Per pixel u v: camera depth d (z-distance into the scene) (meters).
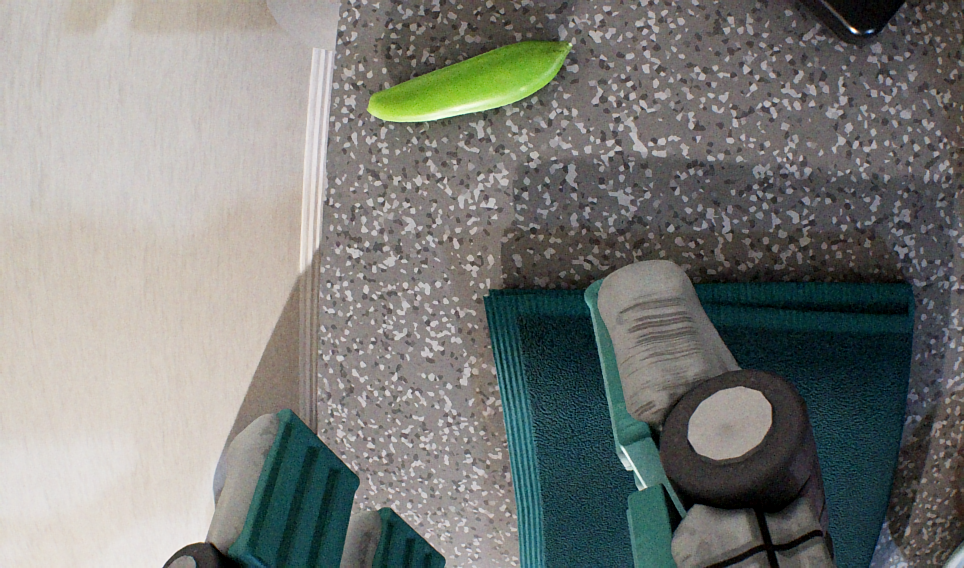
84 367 0.781
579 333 0.238
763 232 0.214
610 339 0.077
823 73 0.189
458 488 0.294
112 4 0.664
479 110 0.227
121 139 0.756
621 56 0.212
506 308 0.244
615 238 0.234
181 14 0.786
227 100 0.940
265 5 0.951
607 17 0.208
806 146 0.199
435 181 0.250
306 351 1.356
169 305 0.932
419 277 0.265
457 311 0.264
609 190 0.229
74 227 0.717
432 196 0.252
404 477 0.302
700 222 0.221
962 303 0.192
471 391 0.274
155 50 0.764
